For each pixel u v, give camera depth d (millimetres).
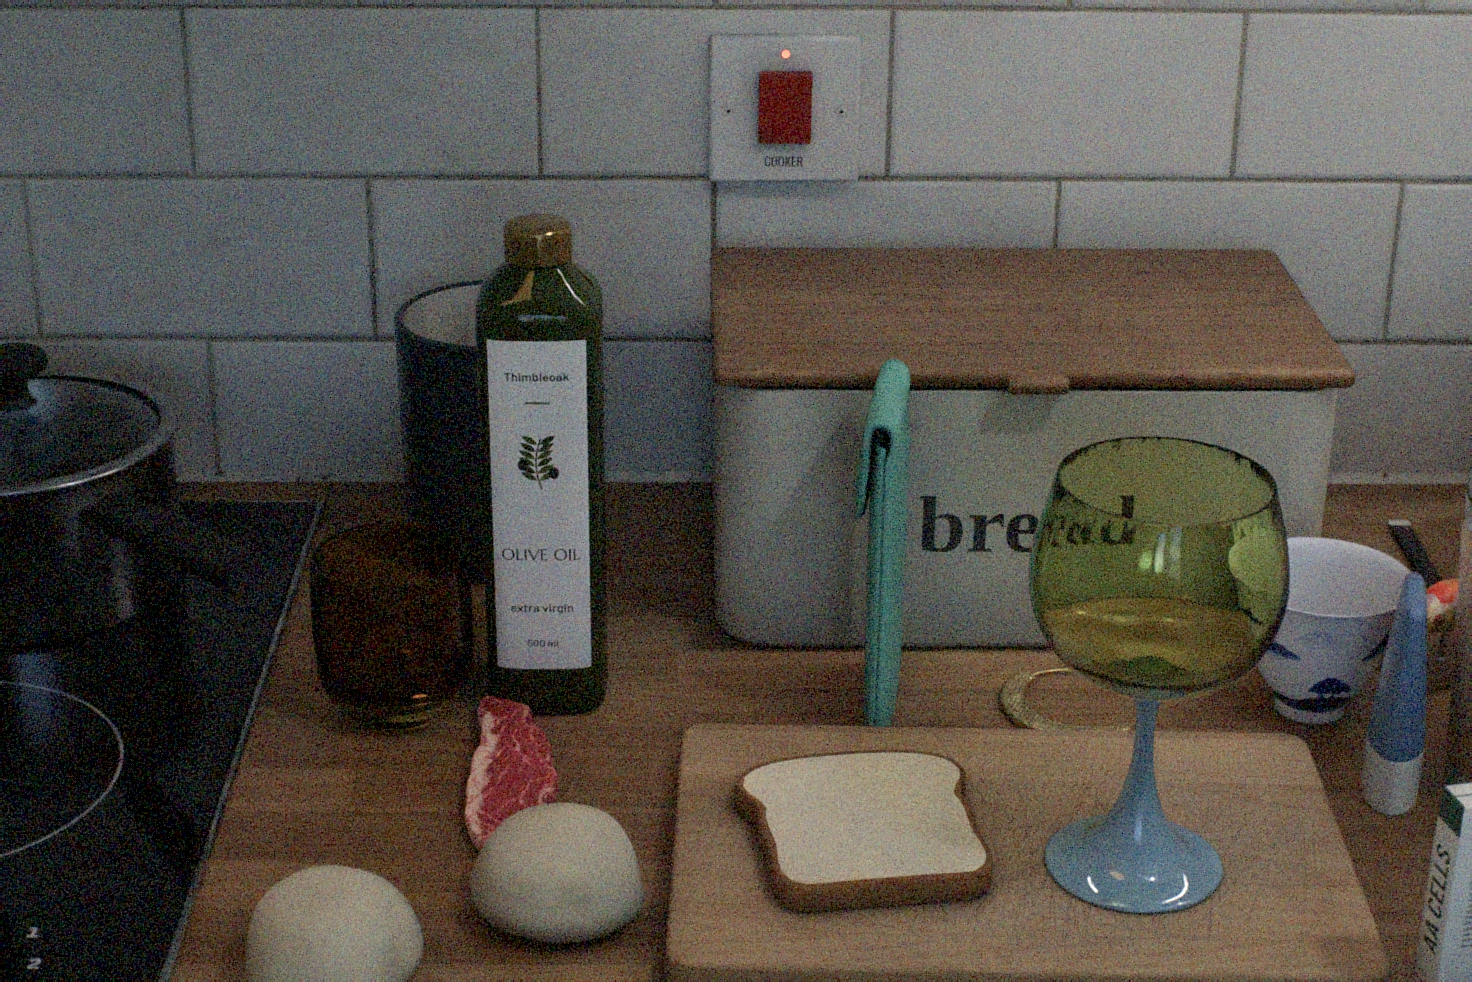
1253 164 1427
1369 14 1392
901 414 1164
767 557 1277
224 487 1485
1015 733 1186
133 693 1240
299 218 1433
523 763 1170
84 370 1470
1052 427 1249
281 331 1461
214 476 1495
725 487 1275
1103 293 1339
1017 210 1436
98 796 1149
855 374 1235
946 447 1253
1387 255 1450
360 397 1479
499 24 1389
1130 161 1425
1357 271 1454
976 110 1412
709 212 1435
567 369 1158
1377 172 1429
